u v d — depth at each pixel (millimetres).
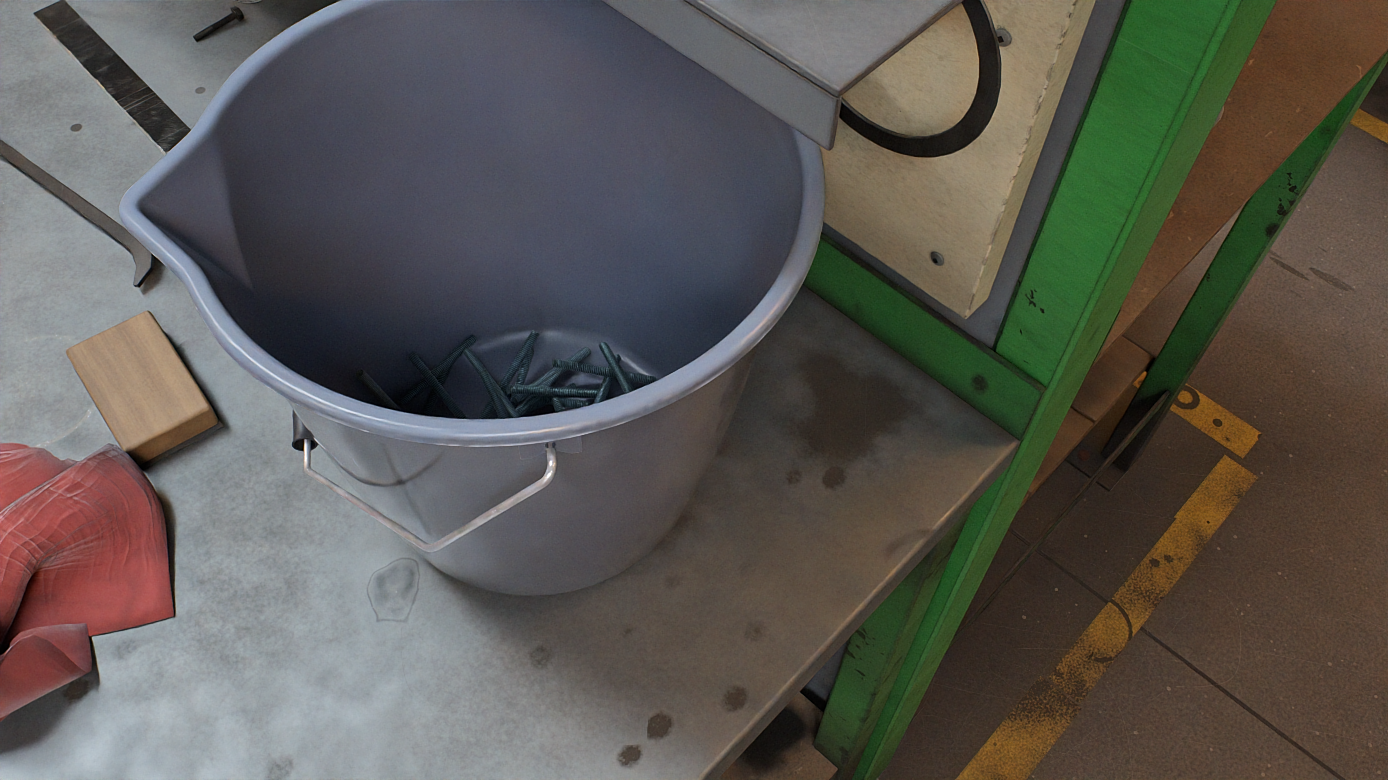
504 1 697
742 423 855
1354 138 2287
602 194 795
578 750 726
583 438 559
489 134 764
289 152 679
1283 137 1027
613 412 530
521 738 729
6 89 1012
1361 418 1941
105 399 821
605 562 725
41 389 853
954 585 1063
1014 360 824
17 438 831
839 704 1269
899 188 751
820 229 593
